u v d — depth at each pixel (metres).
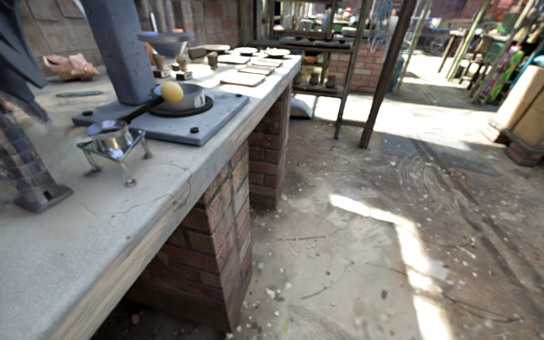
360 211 1.428
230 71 0.799
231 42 1.816
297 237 1.249
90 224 0.230
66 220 0.233
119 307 0.931
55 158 0.324
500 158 2.027
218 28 1.581
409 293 1.019
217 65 0.827
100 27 0.376
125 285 0.227
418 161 1.939
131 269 0.230
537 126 1.828
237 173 0.590
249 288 1.012
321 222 1.343
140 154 0.340
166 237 0.281
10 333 0.153
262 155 1.195
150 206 0.253
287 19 3.376
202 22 1.389
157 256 0.641
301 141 2.163
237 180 0.603
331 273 1.084
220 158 0.395
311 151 2.016
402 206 1.478
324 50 1.800
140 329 0.871
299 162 1.864
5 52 0.204
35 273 0.187
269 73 0.764
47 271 0.189
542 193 1.639
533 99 1.917
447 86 4.042
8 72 0.225
